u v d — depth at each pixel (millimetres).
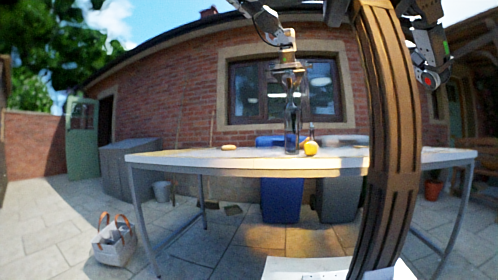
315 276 306
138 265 701
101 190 1954
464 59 992
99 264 566
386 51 148
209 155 584
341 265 334
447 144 1310
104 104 2944
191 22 1714
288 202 1376
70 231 730
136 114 2404
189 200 2042
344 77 1696
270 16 367
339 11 185
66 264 405
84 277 404
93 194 1709
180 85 2177
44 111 2094
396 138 147
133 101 2426
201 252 978
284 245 1074
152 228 1213
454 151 320
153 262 641
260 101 2059
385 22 137
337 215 1287
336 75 1835
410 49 259
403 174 143
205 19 1681
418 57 242
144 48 2025
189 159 531
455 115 1434
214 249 1030
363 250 181
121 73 2533
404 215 148
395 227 146
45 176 1870
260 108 2062
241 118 2120
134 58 2326
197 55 2108
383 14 136
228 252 1004
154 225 1274
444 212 832
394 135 148
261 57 2031
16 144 1080
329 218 1306
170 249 960
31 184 1212
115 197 1749
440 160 330
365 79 201
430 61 193
